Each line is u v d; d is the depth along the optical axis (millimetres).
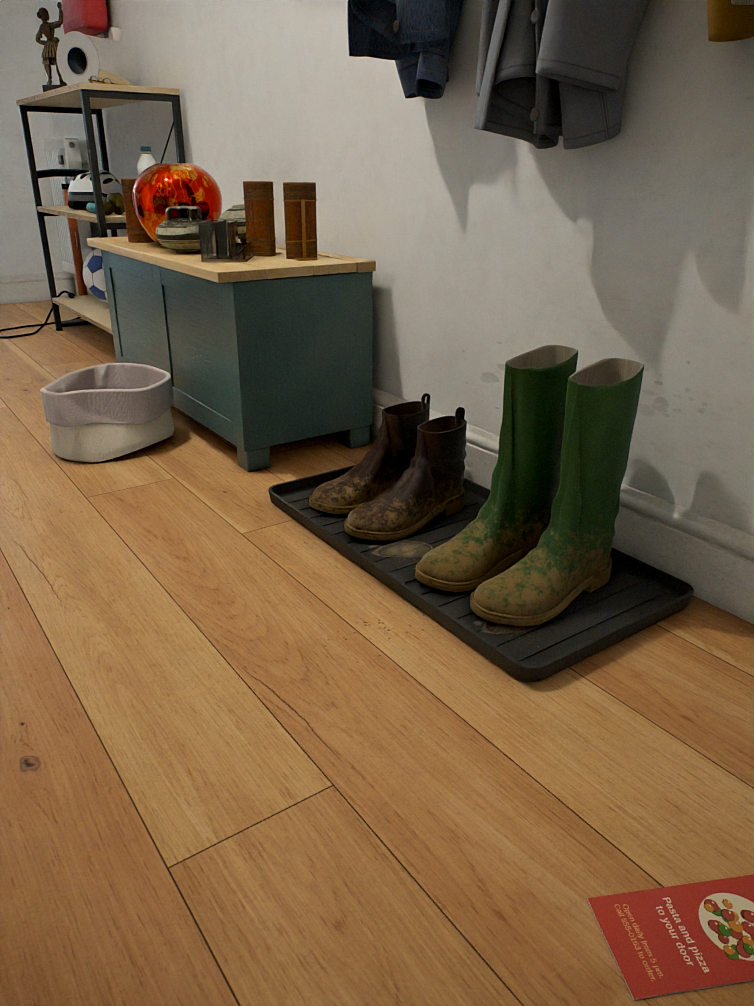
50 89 2726
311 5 1782
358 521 1405
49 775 880
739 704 1005
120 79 2550
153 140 2747
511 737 944
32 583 1284
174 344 1950
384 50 1464
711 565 1219
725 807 843
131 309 2172
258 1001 643
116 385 2037
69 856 777
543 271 1389
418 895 738
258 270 1587
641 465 1308
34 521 1507
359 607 1221
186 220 1821
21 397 2311
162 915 717
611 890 745
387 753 917
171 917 715
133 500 1605
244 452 1744
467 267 1551
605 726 964
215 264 1655
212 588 1273
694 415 1202
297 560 1365
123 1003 641
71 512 1548
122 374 2029
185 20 2326
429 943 693
